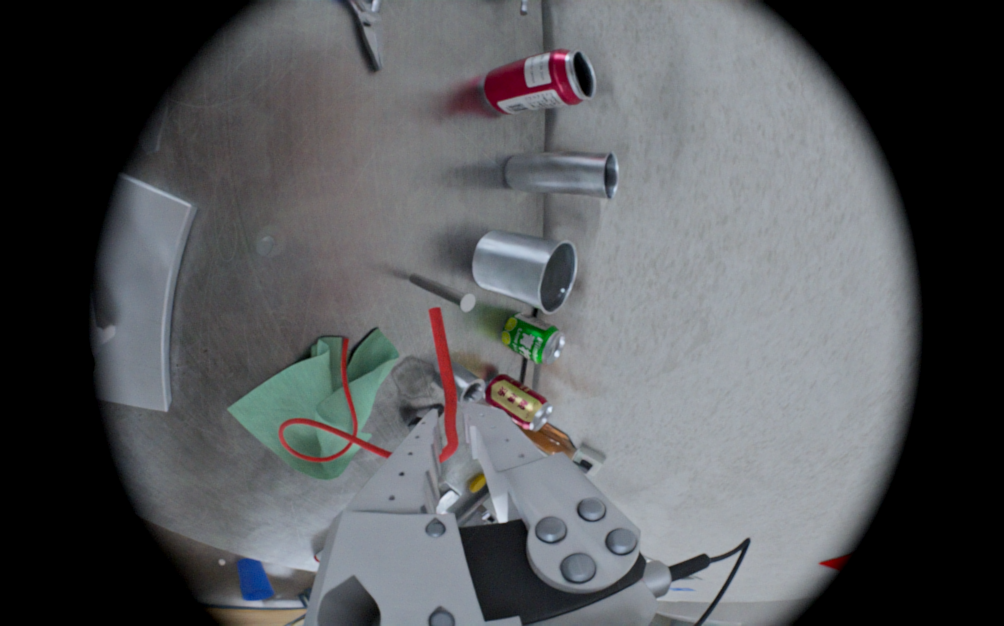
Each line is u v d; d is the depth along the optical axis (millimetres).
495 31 136
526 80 144
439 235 234
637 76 178
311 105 84
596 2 113
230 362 104
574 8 137
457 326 308
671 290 318
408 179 180
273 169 89
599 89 225
